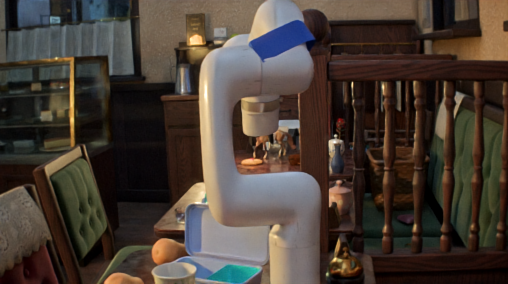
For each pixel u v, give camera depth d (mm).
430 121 2917
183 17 4202
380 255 1439
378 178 2469
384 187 1423
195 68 4218
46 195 1725
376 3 3997
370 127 4108
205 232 1254
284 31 877
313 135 1401
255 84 864
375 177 2484
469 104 2135
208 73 853
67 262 1760
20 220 1355
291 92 891
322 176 1414
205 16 4179
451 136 1377
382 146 4018
